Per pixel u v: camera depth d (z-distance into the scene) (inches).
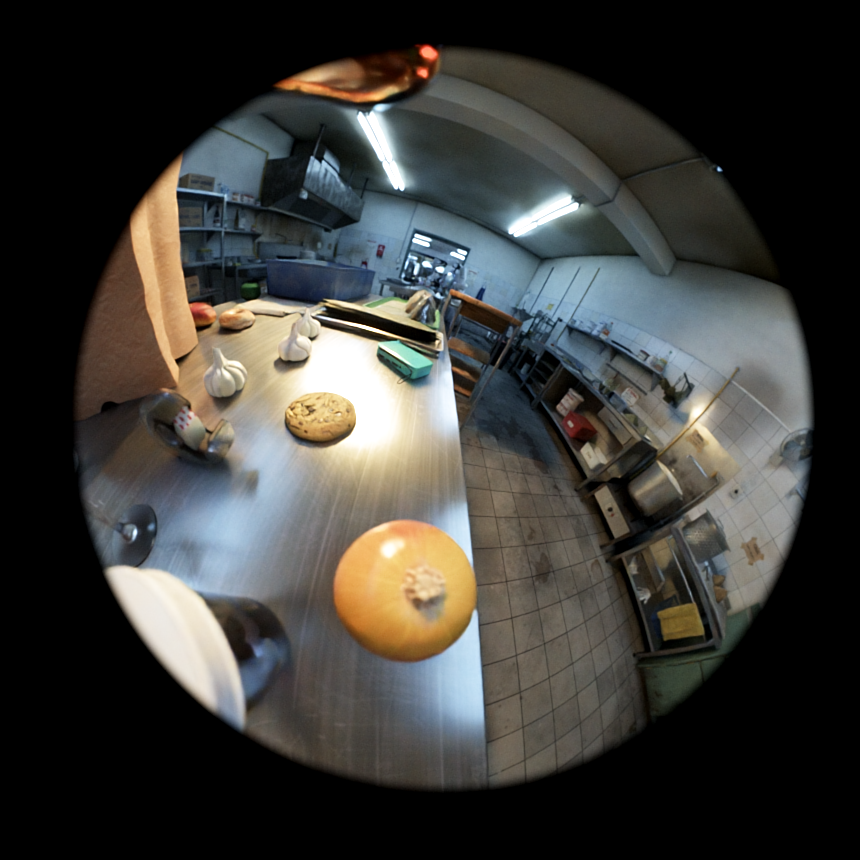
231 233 36.41
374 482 6.64
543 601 28.03
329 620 2.90
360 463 6.99
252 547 3.24
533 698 11.35
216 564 2.30
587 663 15.92
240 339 9.24
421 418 10.40
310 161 32.28
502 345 122.02
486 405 83.10
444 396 13.04
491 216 104.33
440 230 134.07
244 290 13.49
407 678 2.31
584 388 89.96
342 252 139.92
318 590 3.37
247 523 3.59
